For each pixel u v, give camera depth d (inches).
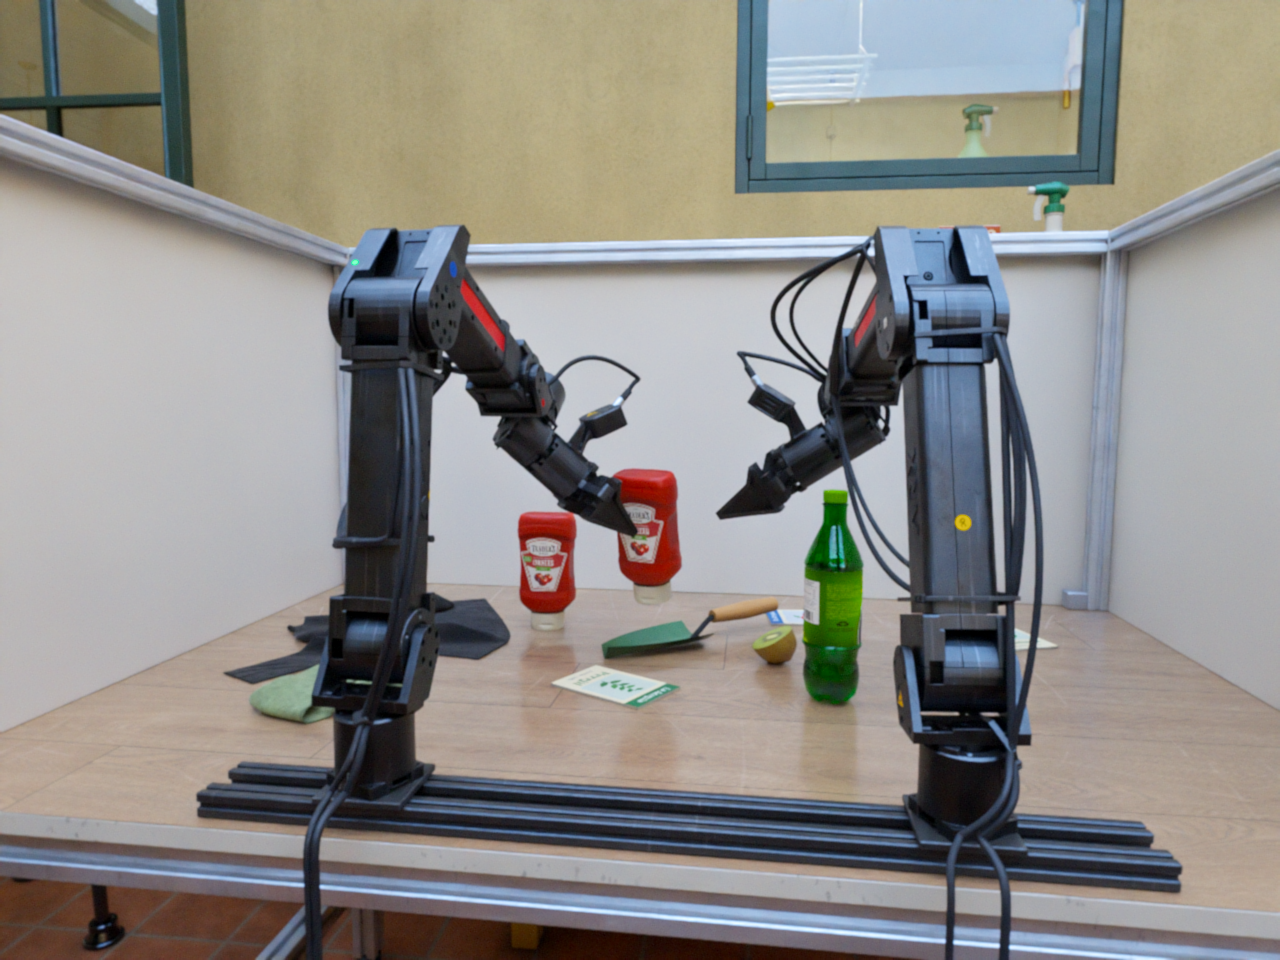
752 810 24.31
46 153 31.63
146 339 38.60
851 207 70.76
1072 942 22.18
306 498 52.68
